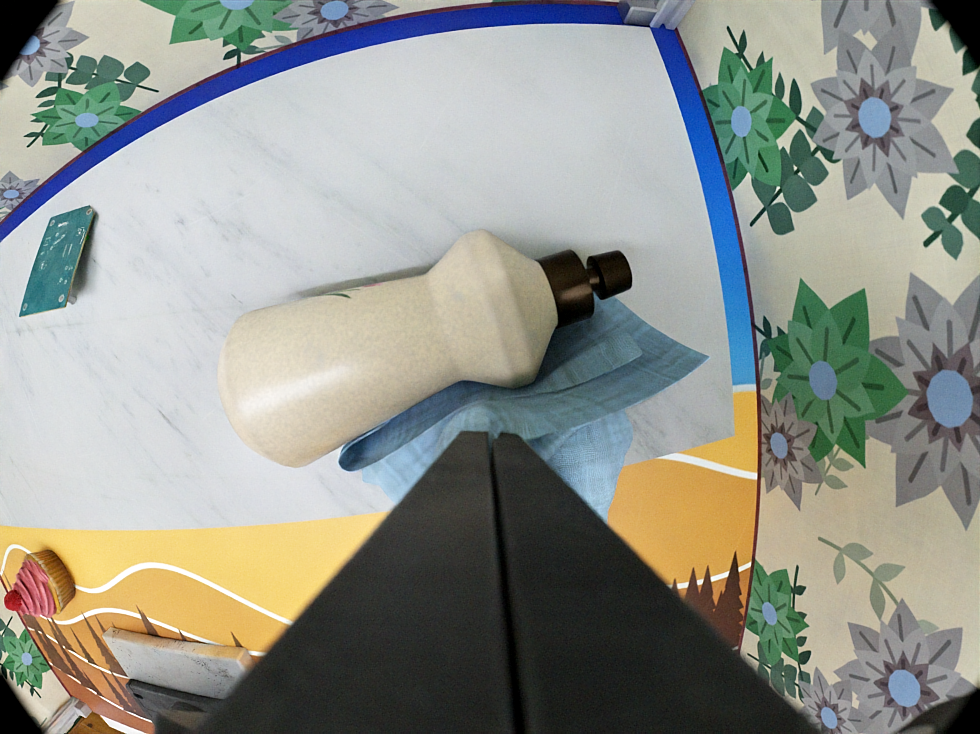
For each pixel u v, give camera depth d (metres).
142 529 0.204
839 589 0.146
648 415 0.214
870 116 0.090
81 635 0.216
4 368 0.179
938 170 0.070
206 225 0.186
